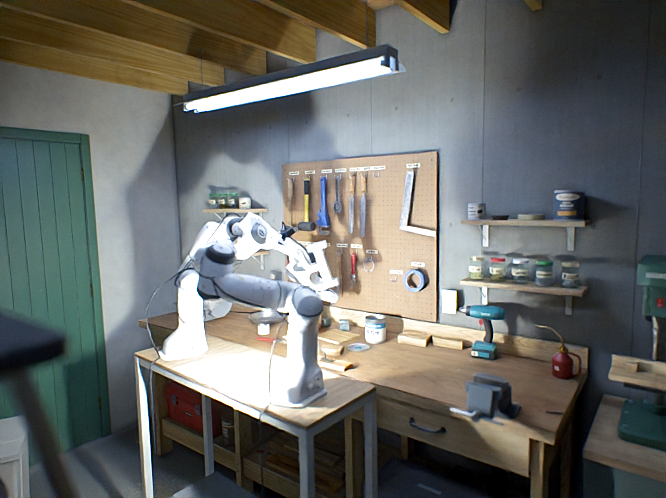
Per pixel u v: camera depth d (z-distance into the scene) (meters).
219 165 3.270
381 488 2.034
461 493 1.990
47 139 2.849
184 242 3.613
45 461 0.569
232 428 2.596
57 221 2.926
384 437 2.635
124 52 2.585
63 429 3.019
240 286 1.537
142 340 3.433
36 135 2.800
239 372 1.883
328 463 2.340
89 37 2.432
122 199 3.258
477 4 2.089
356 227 2.578
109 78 2.929
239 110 3.091
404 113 2.359
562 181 1.949
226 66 2.658
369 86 2.468
